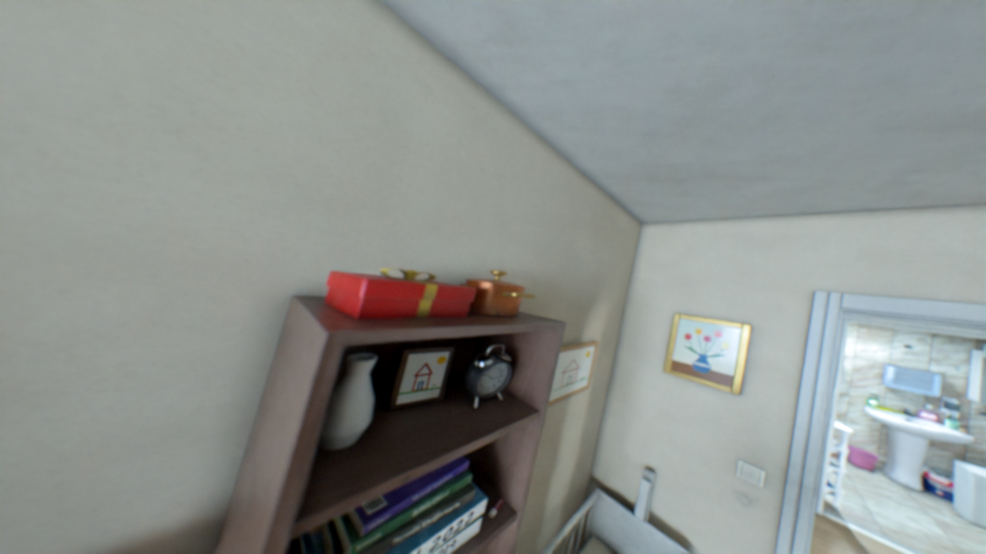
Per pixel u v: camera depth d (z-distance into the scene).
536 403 0.532
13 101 0.244
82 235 0.277
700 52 0.462
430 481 0.429
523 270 0.809
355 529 0.349
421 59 0.509
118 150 0.287
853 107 0.532
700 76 0.510
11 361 0.259
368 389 0.365
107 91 0.278
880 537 1.883
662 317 1.366
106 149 0.281
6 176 0.246
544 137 0.790
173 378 0.334
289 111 0.382
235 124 0.346
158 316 0.320
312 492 0.274
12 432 0.263
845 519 2.013
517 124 0.715
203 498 0.367
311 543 0.359
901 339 2.912
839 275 0.996
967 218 0.843
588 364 1.192
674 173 0.899
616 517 1.218
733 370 1.123
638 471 1.291
